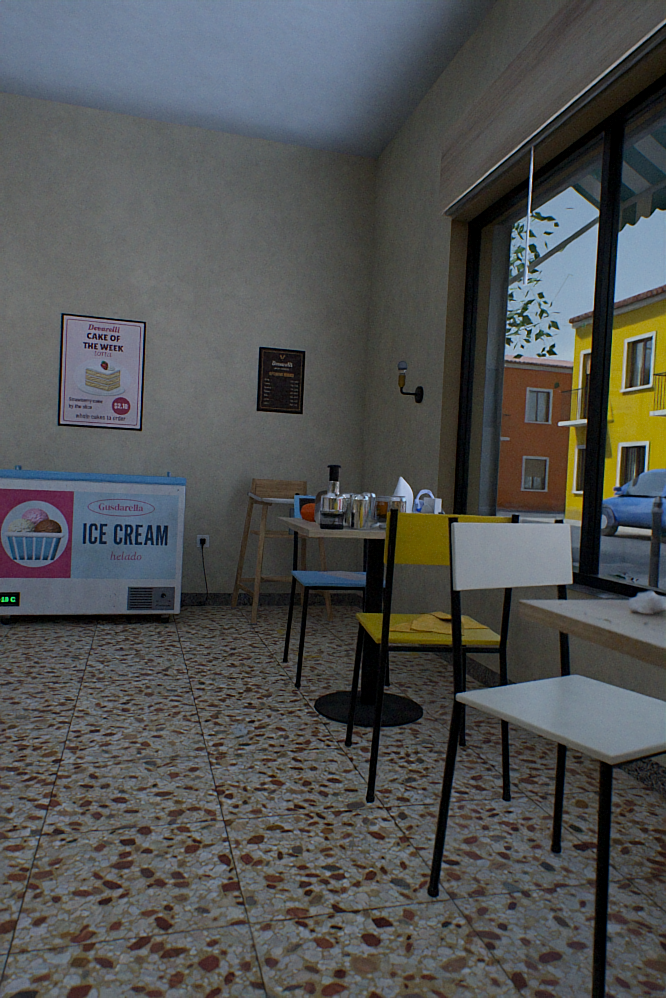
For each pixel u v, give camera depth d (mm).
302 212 5105
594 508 2791
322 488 5214
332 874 1676
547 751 2530
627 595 2549
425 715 2856
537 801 2121
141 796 2030
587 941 1477
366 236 5236
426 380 4155
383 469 4820
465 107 3795
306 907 1543
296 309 5118
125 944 1398
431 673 3497
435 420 4005
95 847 1748
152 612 4268
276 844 1799
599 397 2779
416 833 1890
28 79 4408
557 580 1770
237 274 4999
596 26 2576
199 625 4352
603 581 2681
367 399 5221
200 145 4904
